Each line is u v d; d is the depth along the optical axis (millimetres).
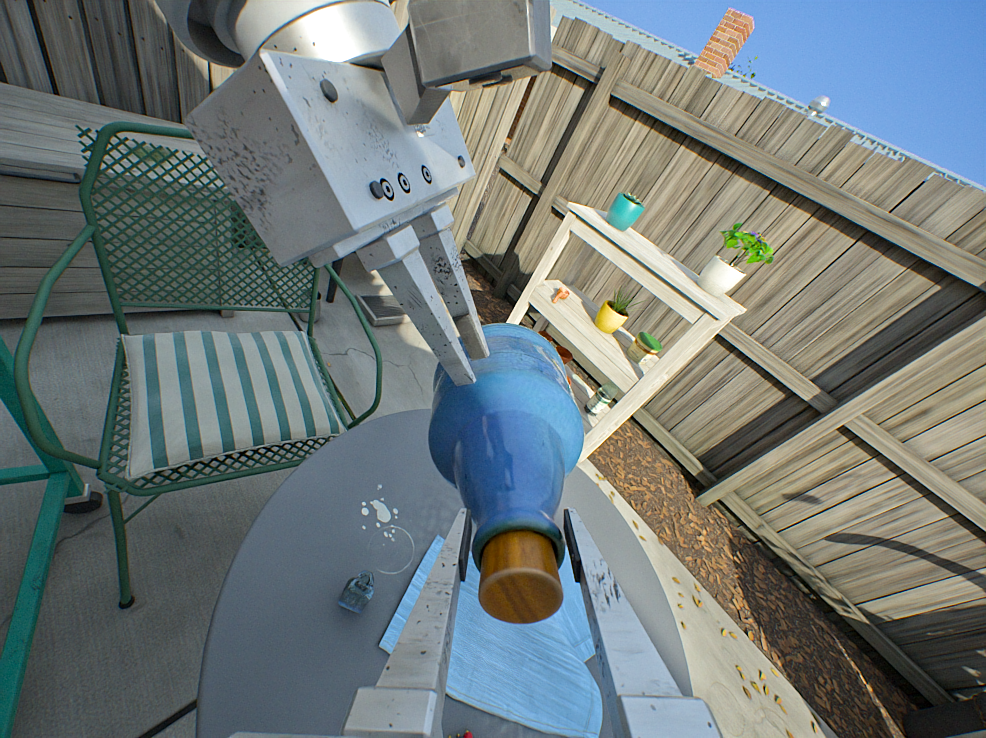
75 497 857
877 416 1527
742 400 1855
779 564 1889
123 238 1151
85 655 756
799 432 1642
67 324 1235
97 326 1274
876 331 1478
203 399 709
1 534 828
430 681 100
